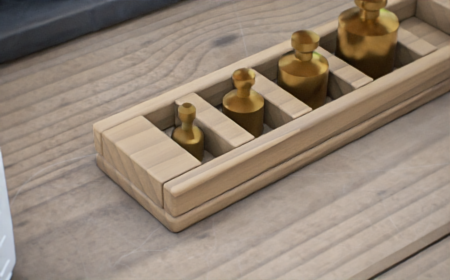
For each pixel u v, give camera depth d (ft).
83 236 1.503
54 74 1.839
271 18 2.006
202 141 1.572
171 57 1.889
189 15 2.029
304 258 1.472
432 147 1.684
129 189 1.561
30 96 1.783
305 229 1.521
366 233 1.516
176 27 1.974
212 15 2.012
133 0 1.960
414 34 1.901
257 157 1.539
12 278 1.434
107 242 1.493
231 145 1.546
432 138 1.703
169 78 1.834
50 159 1.645
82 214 1.541
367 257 1.476
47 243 1.490
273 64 1.750
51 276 1.438
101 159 1.603
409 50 1.767
